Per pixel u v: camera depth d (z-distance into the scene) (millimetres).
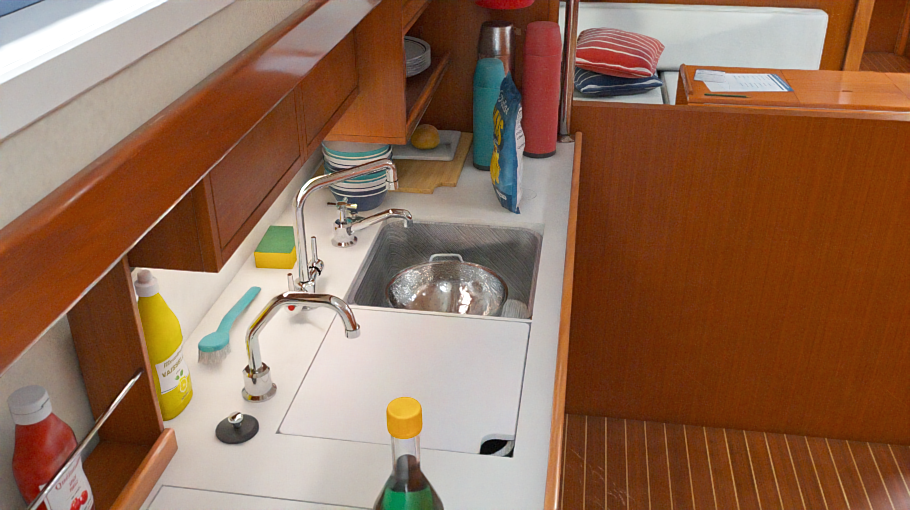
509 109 1706
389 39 1548
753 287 2312
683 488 2335
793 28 3903
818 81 3152
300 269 1445
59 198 473
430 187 1880
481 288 1746
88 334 1077
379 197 1783
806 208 2182
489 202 1839
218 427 1190
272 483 1104
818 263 2249
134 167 543
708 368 2458
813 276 2269
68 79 475
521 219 1767
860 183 2129
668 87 3889
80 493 1000
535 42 1922
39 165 466
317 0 900
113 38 517
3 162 437
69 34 488
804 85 3111
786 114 2081
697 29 3974
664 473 2386
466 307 1751
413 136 2047
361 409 1234
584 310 2428
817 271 2261
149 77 577
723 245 2266
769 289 2308
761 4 3989
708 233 2257
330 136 1658
